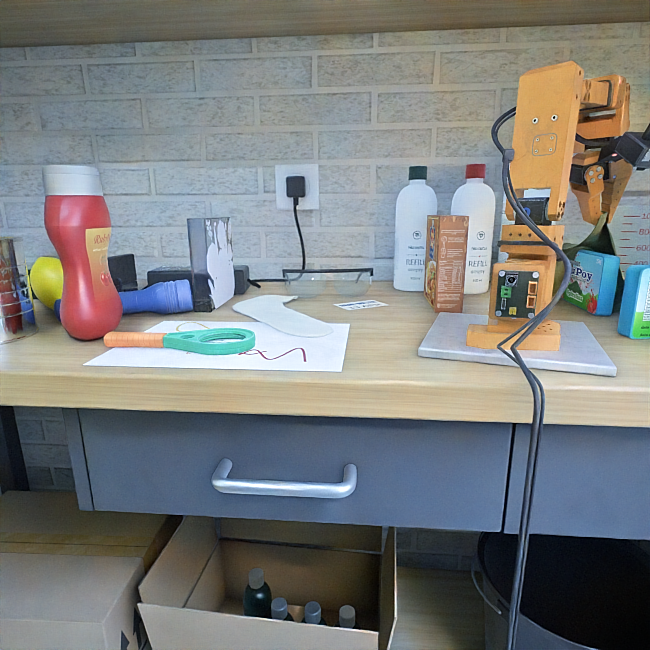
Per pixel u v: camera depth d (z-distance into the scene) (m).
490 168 0.827
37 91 0.858
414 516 0.424
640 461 0.390
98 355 0.434
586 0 0.663
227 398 0.380
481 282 0.729
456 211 0.716
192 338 0.447
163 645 0.657
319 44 0.795
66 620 0.646
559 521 0.412
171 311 0.598
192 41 0.812
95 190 0.463
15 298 0.479
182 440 0.425
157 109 0.848
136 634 0.742
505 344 0.413
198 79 0.832
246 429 0.416
